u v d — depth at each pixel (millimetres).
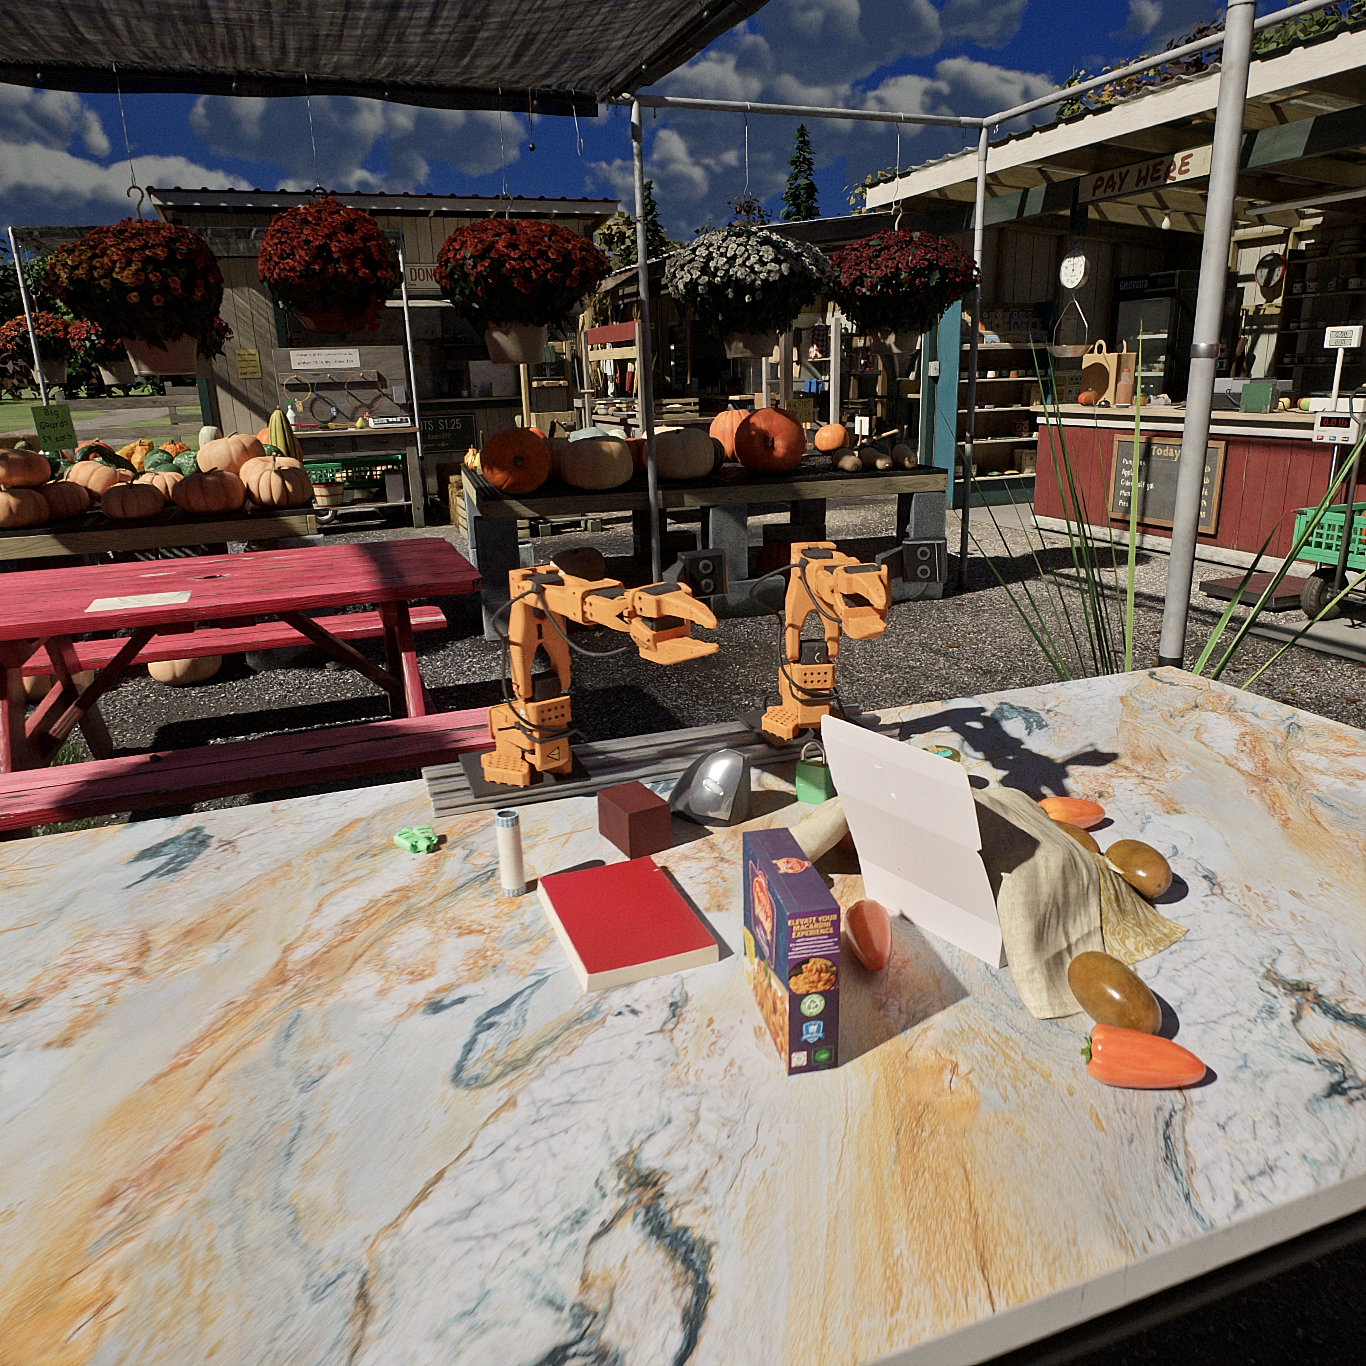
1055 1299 540
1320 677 4030
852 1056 728
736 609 5257
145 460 6072
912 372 13594
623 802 1045
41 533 4123
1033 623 5002
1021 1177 614
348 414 8849
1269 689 3912
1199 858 998
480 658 4679
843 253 4957
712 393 13292
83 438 12574
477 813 1153
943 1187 609
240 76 3888
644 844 1035
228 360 10152
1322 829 1050
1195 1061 674
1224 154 1601
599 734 3648
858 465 5247
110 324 3821
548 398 11405
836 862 1014
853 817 896
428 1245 579
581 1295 544
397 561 3120
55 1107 698
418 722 2675
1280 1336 1327
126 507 4208
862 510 9070
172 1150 656
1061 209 7092
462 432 11149
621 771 1208
